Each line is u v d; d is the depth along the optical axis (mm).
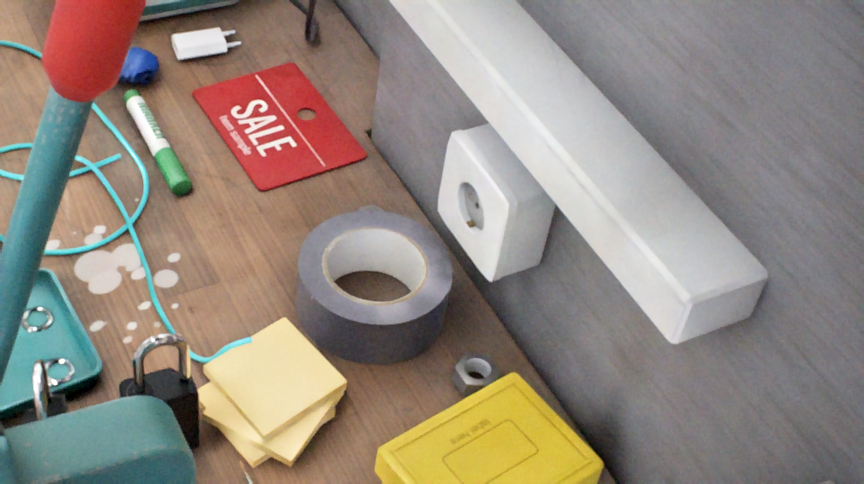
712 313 710
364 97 1209
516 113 804
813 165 652
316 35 1273
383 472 866
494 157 905
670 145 759
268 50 1252
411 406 960
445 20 861
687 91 730
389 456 857
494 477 849
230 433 923
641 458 886
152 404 695
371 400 962
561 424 882
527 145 802
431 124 1050
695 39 711
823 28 620
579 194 761
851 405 675
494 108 828
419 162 1092
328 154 1147
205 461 916
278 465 917
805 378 703
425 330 978
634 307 843
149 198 1100
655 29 742
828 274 664
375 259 1044
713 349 774
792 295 694
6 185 1103
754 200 702
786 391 721
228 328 1004
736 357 755
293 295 1031
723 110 706
